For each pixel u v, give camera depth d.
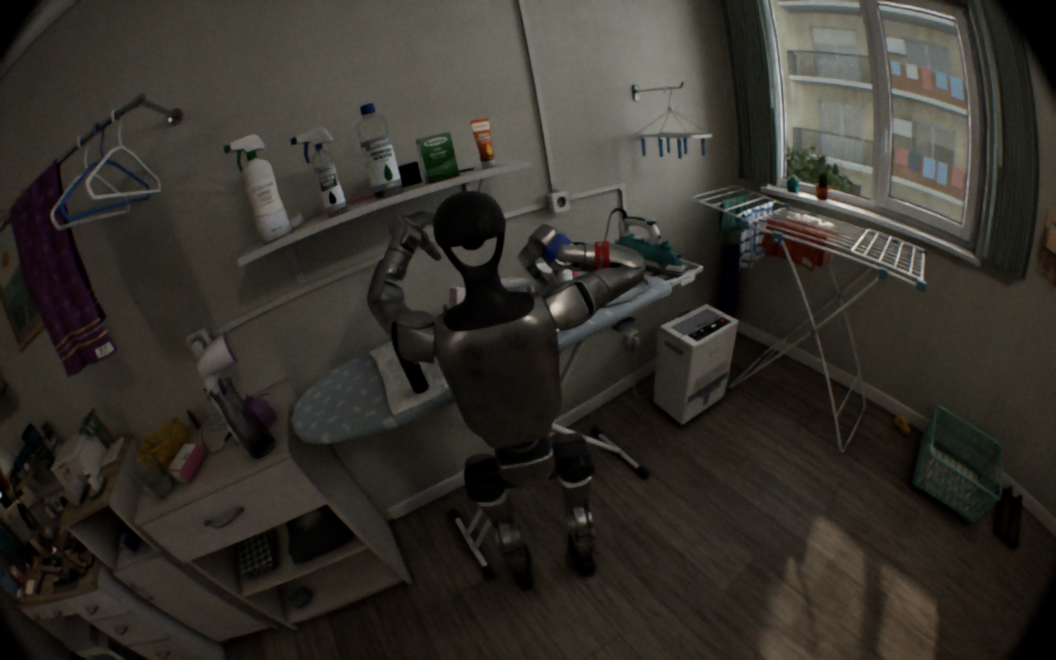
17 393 0.352
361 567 1.210
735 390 1.806
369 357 0.968
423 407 0.759
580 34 1.044
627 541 1.254
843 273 1.416
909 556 0.692
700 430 1.641
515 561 1.065
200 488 0.644
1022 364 0.451
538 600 1.112
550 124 1.159
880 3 0.507
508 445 0.719
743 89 1.392
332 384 0.883
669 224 1.679
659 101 1.347
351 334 1.108
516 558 1.053
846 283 1.418
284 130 0.757
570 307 0.614
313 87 0.744
